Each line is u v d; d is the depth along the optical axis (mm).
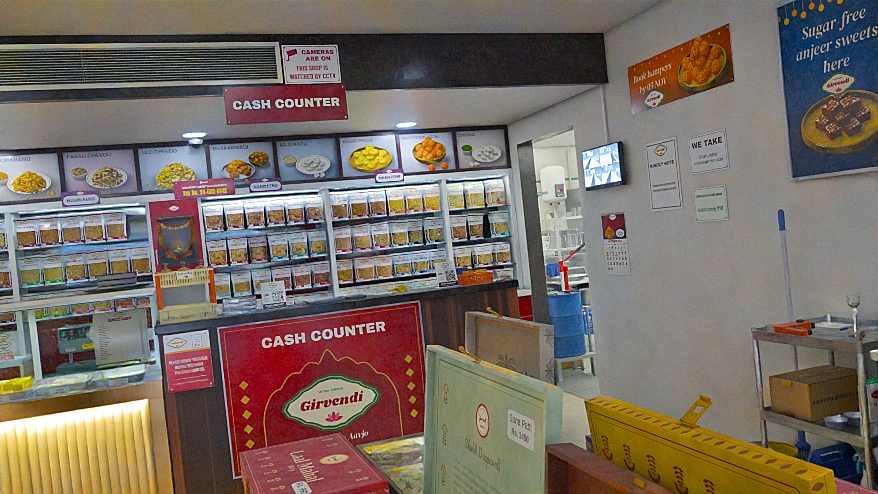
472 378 967
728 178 3746
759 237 3583
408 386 3904
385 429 3857
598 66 4670
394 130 5859
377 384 3847
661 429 646
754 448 561
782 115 3368
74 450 3501
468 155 6087
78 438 3508
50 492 3464
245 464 1287
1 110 3767
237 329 3614
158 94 3775
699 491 611
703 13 3795
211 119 4614
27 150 4975
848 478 2862
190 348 3538
